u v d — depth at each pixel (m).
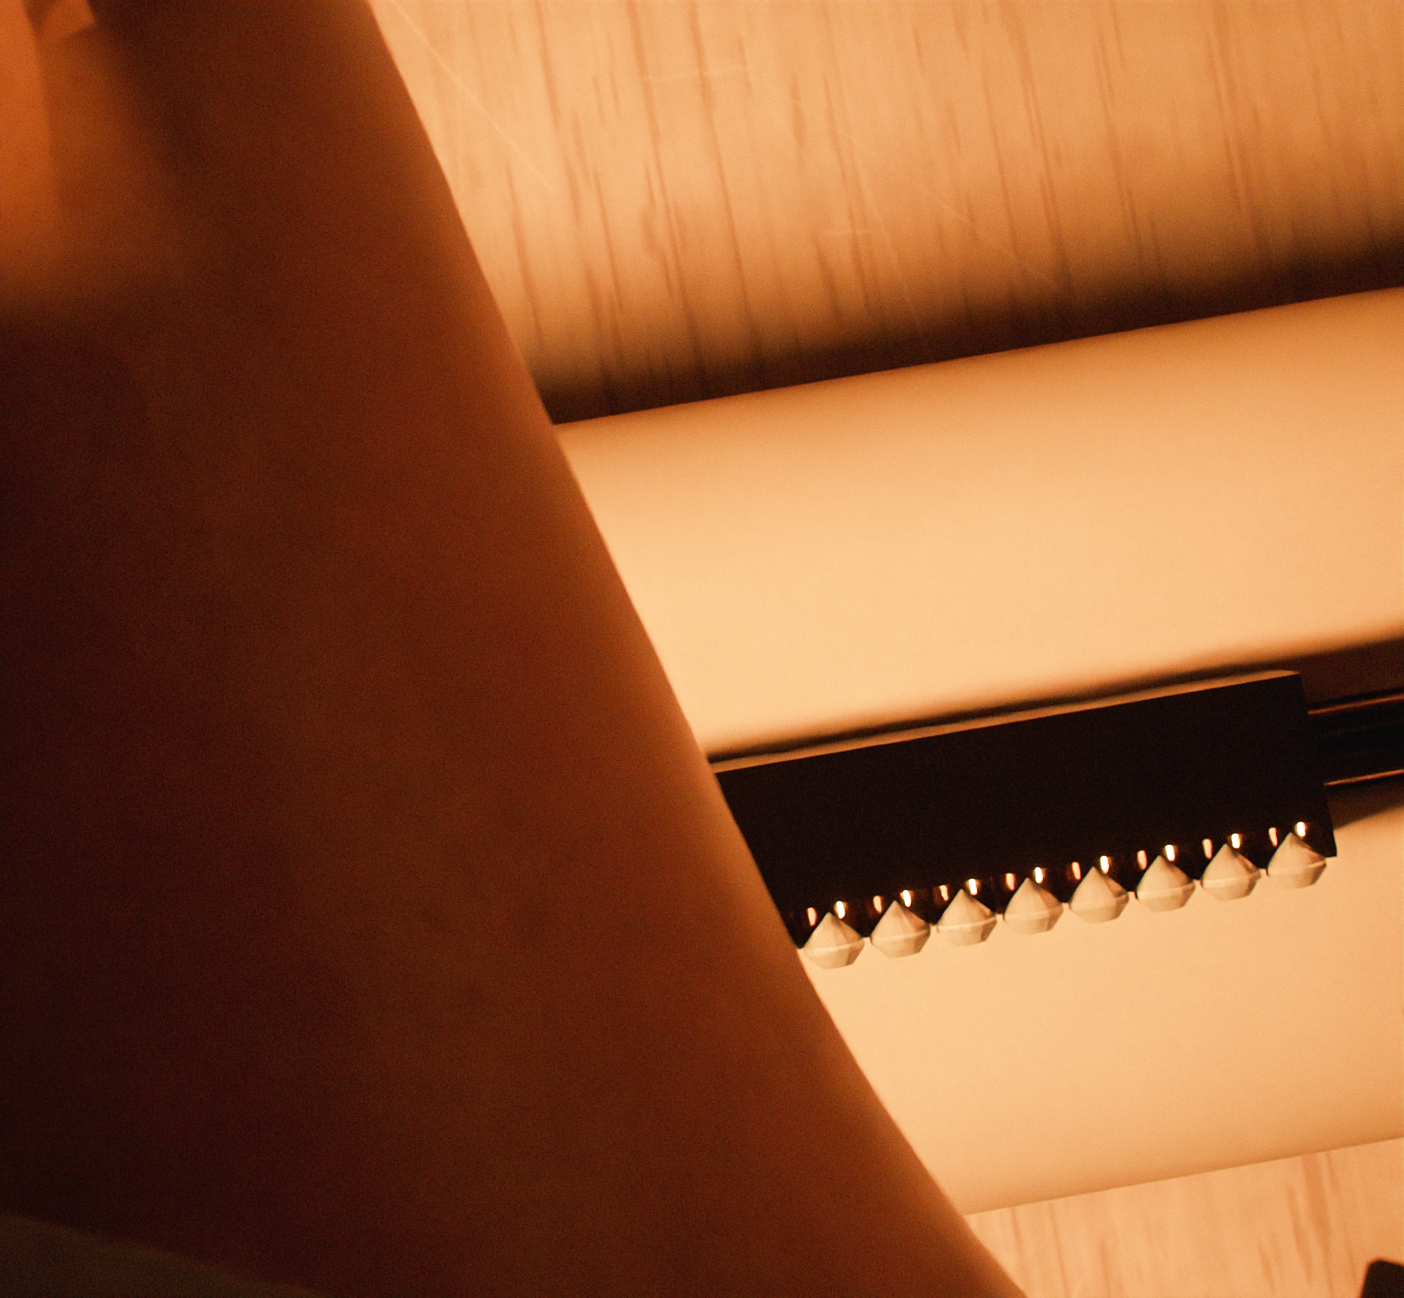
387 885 0.091
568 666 0.098
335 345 0.094
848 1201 0.100
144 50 0.091
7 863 0.087
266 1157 0.088
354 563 0.093
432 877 0.092
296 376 0.093
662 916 0.098
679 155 0.331
